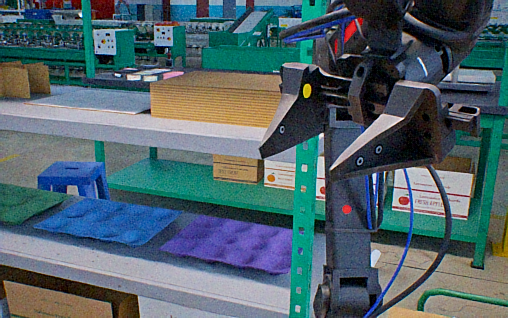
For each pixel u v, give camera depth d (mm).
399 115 355
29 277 1868
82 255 1586
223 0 37010
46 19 13501
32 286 1708
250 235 1660
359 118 410
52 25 10273
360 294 700
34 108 1542
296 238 1238
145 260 1559
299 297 1275
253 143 1219
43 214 1888
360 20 580
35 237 1703
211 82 1433
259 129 1316
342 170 353
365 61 400
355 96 399
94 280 1500
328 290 713
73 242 1671
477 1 380
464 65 5026
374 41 414
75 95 1741
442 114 355
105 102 1625
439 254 638
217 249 1585
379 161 373
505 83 2487
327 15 485
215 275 1478
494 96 2795
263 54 5180
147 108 1540
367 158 365
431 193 3003
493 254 2928
